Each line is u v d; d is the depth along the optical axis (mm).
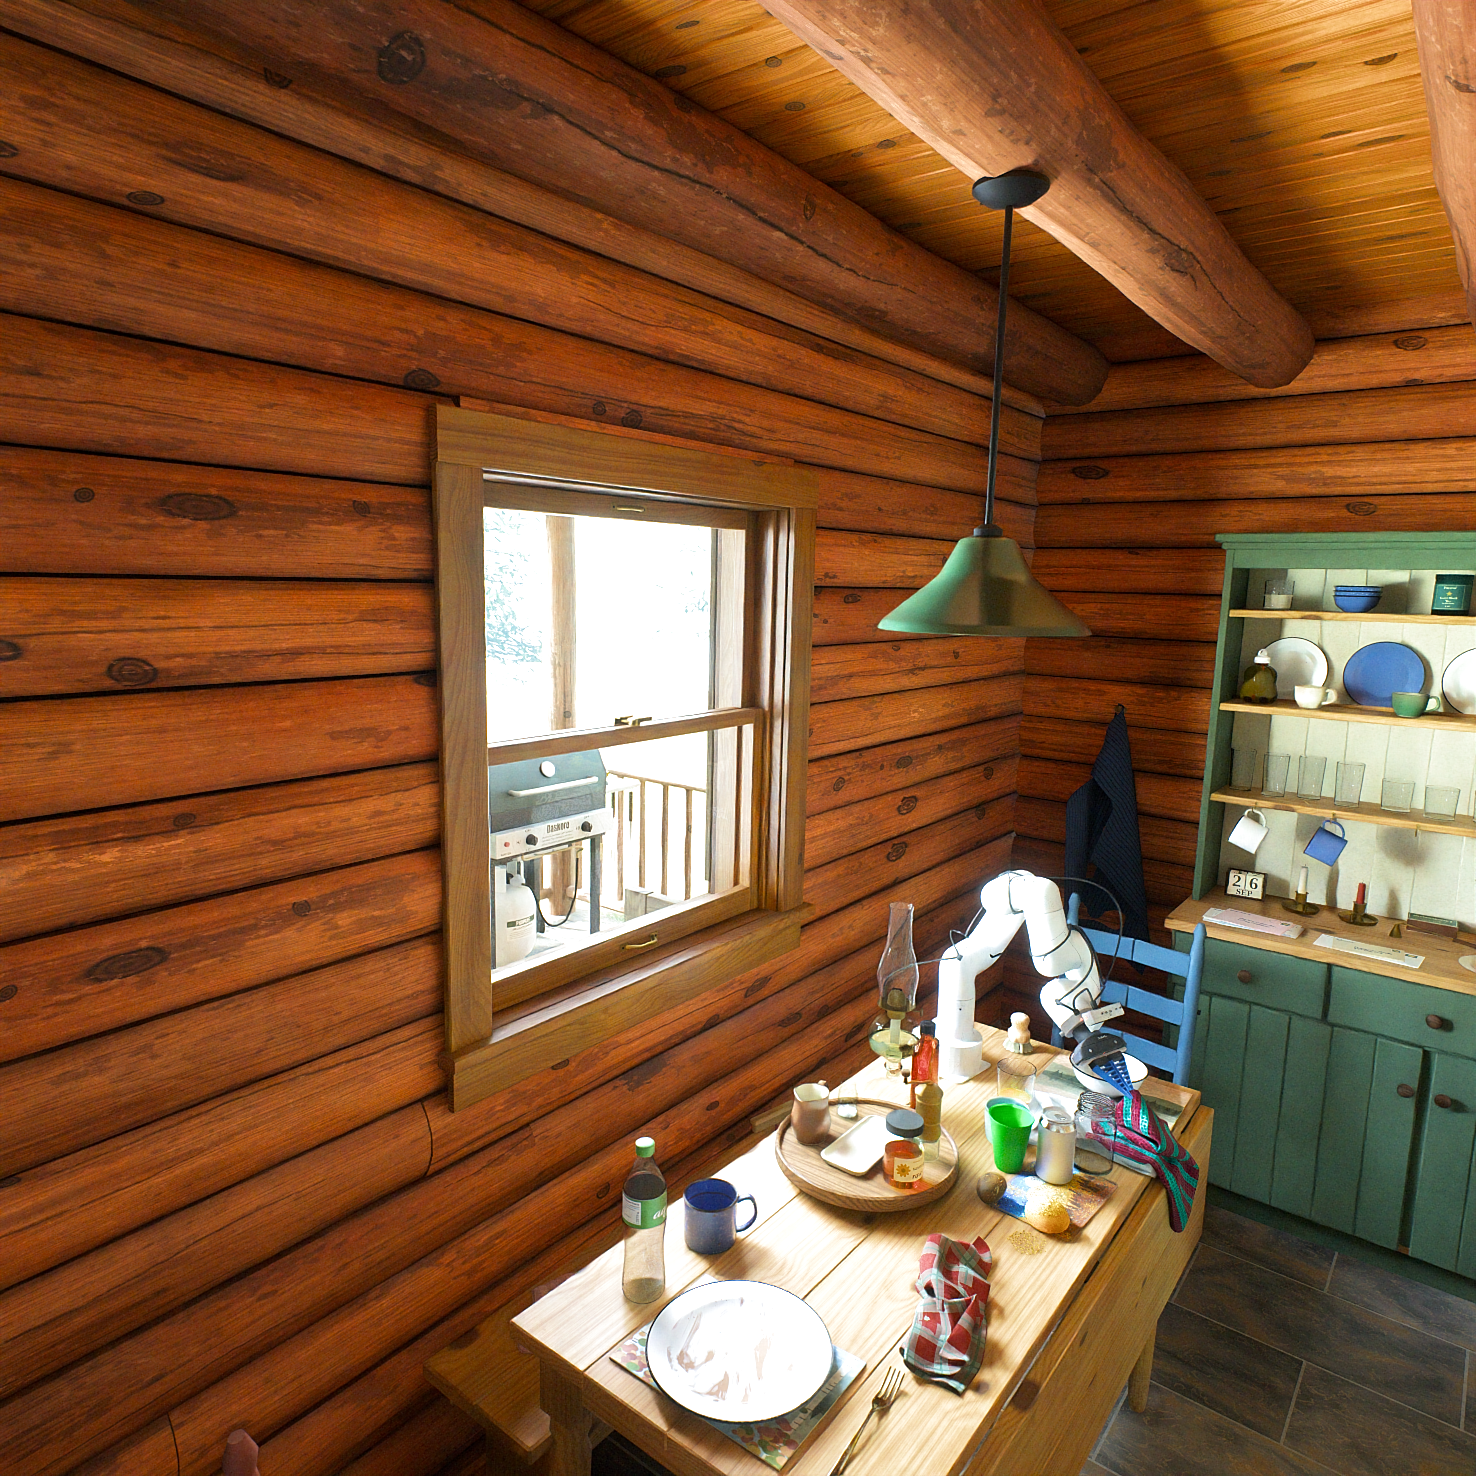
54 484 1218
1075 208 1659
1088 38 1542
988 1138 1973
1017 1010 3824
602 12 1502
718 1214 1620
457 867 1729
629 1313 1500
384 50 1282
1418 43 1282
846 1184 1764
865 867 2923
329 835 1555
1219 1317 2580
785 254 1984
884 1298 1545
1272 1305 2629
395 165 1532
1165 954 2676
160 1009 1406
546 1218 2039
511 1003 1956
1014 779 3719
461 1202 1850
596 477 1875
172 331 1321
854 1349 1441
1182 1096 2171
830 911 2826
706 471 2119
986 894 2147
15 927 1248
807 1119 1868
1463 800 2871
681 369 2090
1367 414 2940
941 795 3251
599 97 1525
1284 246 2449
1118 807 3380
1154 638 3408
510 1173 1937
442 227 1586
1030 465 3547
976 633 1490
